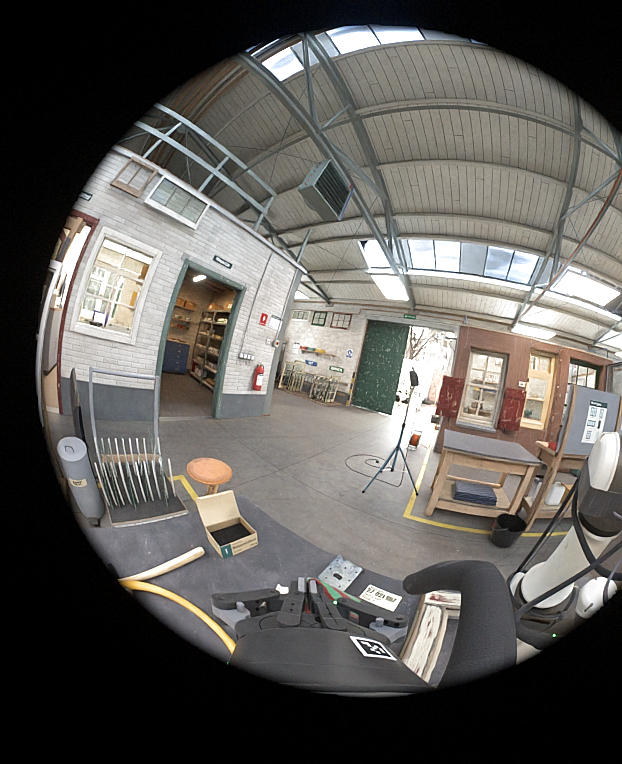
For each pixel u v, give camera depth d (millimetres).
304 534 1117
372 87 990
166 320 1685
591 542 53
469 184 2353
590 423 1170
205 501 265
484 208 2683
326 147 1433
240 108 1009
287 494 1568
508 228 2833
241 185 3051
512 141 1241
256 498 1342
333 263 5626
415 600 209
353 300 7288
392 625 50
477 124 1236
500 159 1653
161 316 1614
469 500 1590
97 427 638
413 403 9189
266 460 2063
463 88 682
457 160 1986
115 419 1005
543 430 3014
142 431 1250
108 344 922
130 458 629
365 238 4251
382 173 2653
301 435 3233
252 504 423
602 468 78
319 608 59
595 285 1671
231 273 2480
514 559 850
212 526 248
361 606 72
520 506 1612
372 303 7007
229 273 2447
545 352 3324
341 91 1023
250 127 1555
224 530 266
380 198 3217
